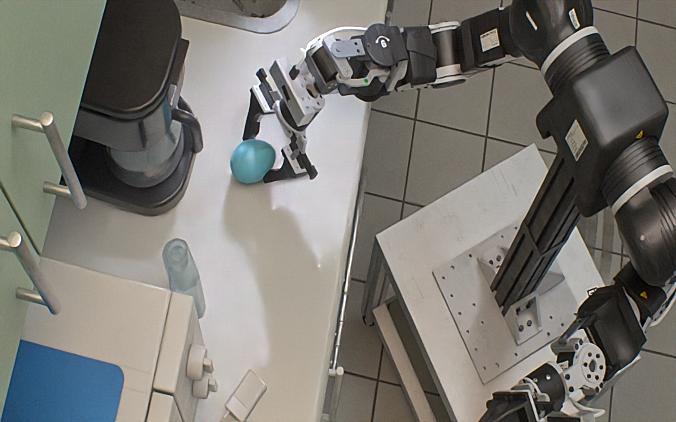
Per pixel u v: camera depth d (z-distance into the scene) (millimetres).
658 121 1377
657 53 2828
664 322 2584
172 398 1304
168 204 1640
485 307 2074
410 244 2121
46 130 871
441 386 2034
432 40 1641
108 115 1392
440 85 1641
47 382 1298
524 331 2053
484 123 2739
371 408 2489
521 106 2759
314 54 1552
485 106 2755
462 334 2055
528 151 2197
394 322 2559
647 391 2527
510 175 2178
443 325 2070
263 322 1616
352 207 1686
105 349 1317
